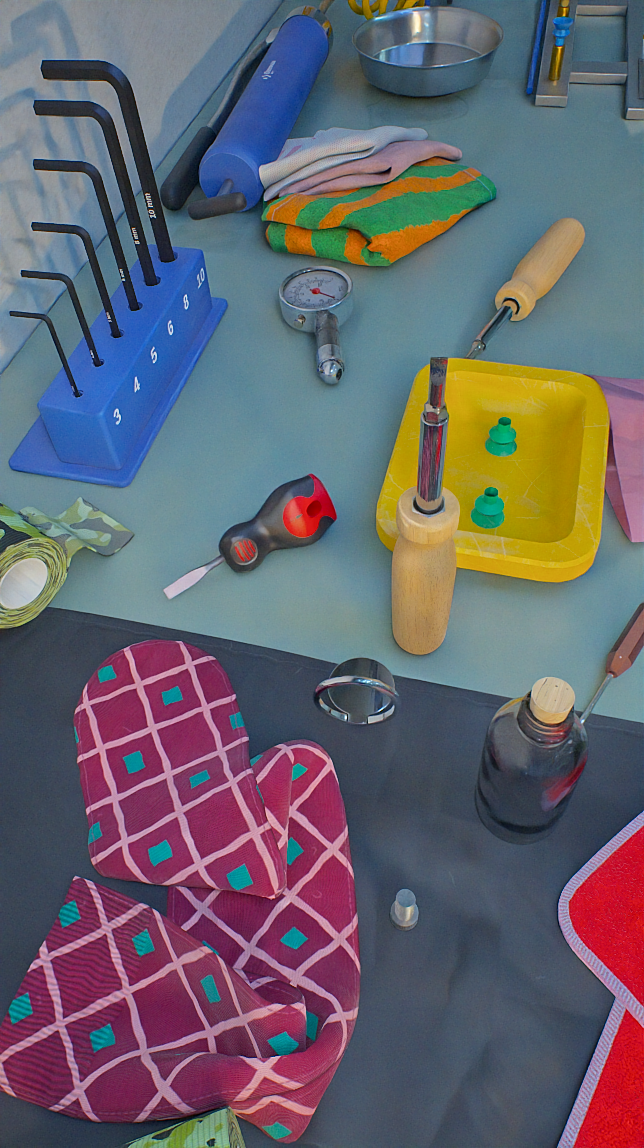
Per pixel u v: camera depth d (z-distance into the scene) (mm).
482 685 420
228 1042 318
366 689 417
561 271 610
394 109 823
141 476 526
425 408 313
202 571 464
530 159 747
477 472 505
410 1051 322
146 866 358
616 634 435
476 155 757
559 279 632
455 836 373
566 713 299
